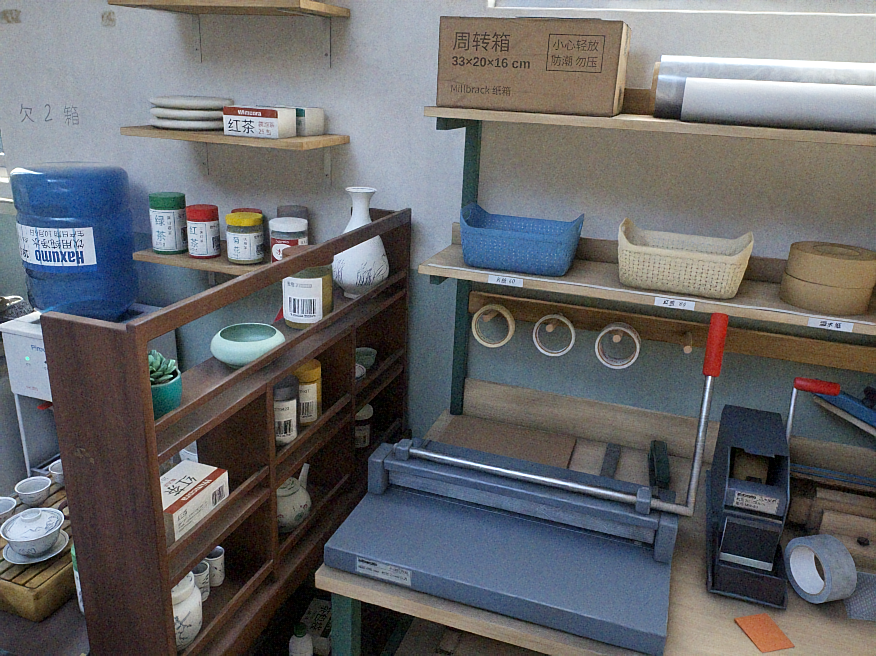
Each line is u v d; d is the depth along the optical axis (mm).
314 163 1778
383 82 1658
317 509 1445
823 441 1543
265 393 1178
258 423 1203
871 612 1178
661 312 1607
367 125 1703
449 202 1693
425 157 1679
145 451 916
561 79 1271
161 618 1005
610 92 1252
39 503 1396
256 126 1565
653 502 1209
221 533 1115
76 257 1745
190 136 1606
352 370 1494
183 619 1117
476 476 1297
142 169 1954
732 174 1474
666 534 1187
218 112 1667
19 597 1179
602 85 1253
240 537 1298
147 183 1963
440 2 1562
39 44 1942
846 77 1204
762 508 1243
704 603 1189
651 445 1608
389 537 1238
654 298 1325
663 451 1565
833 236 1447
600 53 1238
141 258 1756
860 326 1224
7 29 1962
